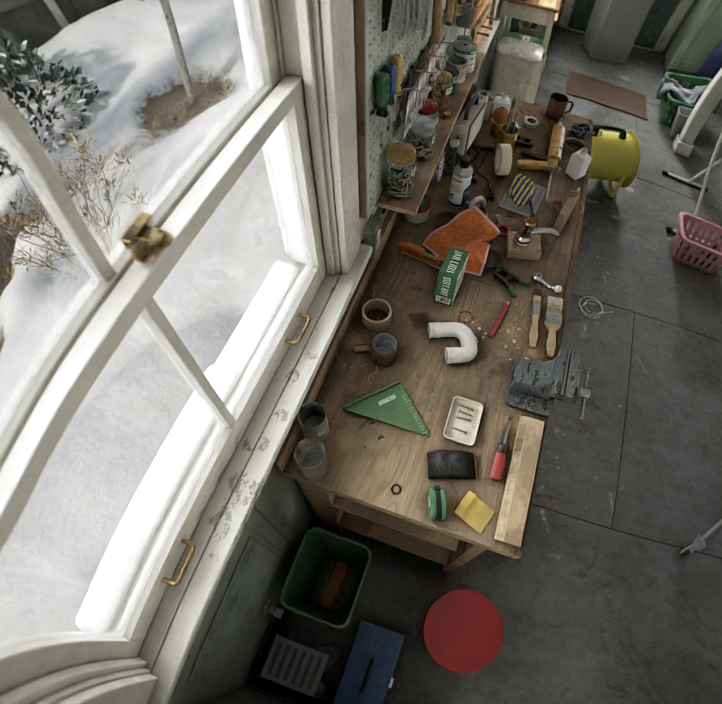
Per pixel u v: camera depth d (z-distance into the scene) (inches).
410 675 68.64
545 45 117.69
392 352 51.86
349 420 51.08
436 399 52.34
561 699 65.80
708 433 87.51
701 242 111.86
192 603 34.52
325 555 75.07
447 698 66.76
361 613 73.17
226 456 39.12
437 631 62.10
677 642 69.13
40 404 19.75
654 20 158.61
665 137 135.05
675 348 97.04
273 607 62.71
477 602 63.87
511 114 67.04
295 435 48.85
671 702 65.43
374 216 54.38
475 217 62.12
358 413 50.94
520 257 62.08
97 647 26.51
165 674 31.72
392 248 63.23
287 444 47.05
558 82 147.09
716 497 81.09
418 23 42.75
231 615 47.67
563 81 147.67
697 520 79.19
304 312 46.94
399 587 75.06
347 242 46.35
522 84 119.46
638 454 85.77
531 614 72.83
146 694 30.11
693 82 137.01
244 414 40.10
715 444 86.33
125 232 23.77
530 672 68.29
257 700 57.51
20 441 18.87
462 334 54.69
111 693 25.36
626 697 65.55
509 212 66.58
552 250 63.13
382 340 54.49
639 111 141.09
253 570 50.92
